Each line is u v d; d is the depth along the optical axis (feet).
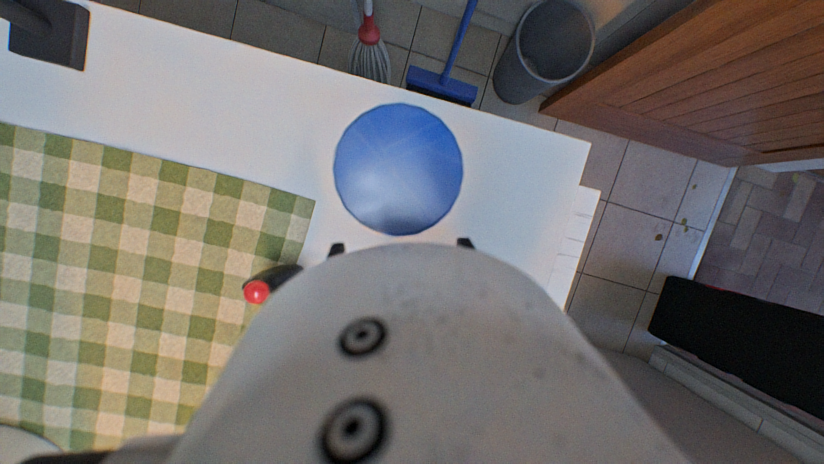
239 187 0.999
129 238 1.000
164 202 0.991
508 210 1.075
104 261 1.005
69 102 0.942
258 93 0.972
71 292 1.005
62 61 0.891
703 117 2.959
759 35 1.848
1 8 0.767
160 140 0.973
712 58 2.140
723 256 4.230
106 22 0.918
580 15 2.819
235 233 1.019
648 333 4.320
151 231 1.001
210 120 0.974
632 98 2.936
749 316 3.193
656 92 2.738
